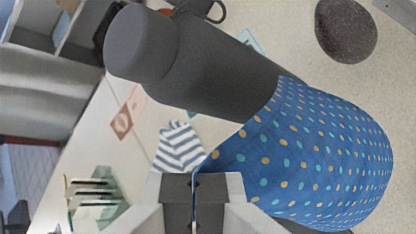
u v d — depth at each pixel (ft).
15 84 6.129
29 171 11.153
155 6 2.000
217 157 0.349
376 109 1.049
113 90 2.186
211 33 0.741
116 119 2.065
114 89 2.174
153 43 0.641
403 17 0.999
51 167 9.705
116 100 2.144
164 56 0.672
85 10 6.833
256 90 0.887
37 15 6.258
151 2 2.039
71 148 2.505
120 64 0.664
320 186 0.477
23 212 7.341
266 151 0.407
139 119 1.933
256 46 1.431
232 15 1.554
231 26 1.549
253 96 0.890
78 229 2.283
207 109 0.843
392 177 0.979
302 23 1.290
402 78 0.995
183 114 1.685
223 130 1.495
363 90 1.089
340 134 0.569
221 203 0.284
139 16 0.644
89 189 1.813
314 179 0.463
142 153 1.870
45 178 9.966
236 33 1.522
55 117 7.328
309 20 1.269
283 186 0.420
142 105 1.929
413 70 0.970
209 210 0.288
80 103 7.469
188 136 1.565
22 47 5.686
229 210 0.278
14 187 12.364
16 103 6.444
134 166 1.904
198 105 0.806
